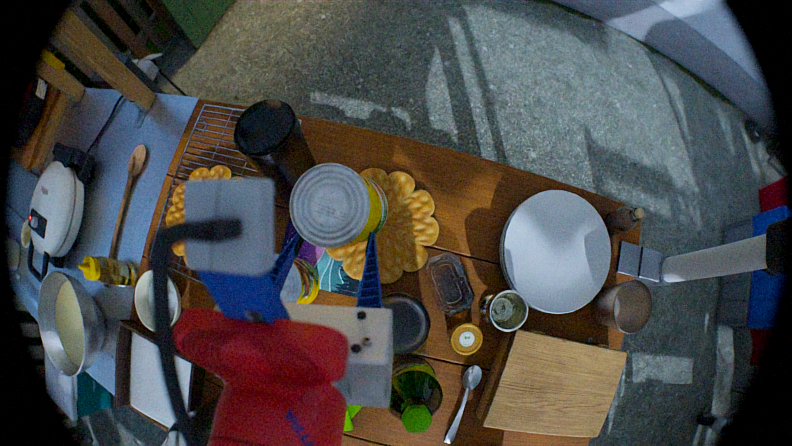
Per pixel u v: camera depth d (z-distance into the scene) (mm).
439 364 508
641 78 1614
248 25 1680
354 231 318
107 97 618
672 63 1656
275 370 143
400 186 550
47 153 594
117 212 557
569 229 523
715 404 1203
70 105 623
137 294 483
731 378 1228
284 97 1571
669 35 1489
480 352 511
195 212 125
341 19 1668
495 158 1502
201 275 131
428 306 526
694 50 1462
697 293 1358
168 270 82
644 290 447
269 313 145
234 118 592
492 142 1517
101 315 496
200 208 124
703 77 1619
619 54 1645
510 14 1680
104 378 485
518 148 1512
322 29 1655
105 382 483
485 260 541
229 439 133
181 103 602
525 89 1575
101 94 622
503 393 439
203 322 146
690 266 432
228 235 112
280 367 141
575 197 520
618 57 1639
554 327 516
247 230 124
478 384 500
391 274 523
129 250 542
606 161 1502
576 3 1653
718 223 1434
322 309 223
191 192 124
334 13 1679
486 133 1525
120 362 465
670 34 1476
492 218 552
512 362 448
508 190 561
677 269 469
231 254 125
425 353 511
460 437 481
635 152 1514
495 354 509
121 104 610
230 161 575
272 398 153
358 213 318
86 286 525
